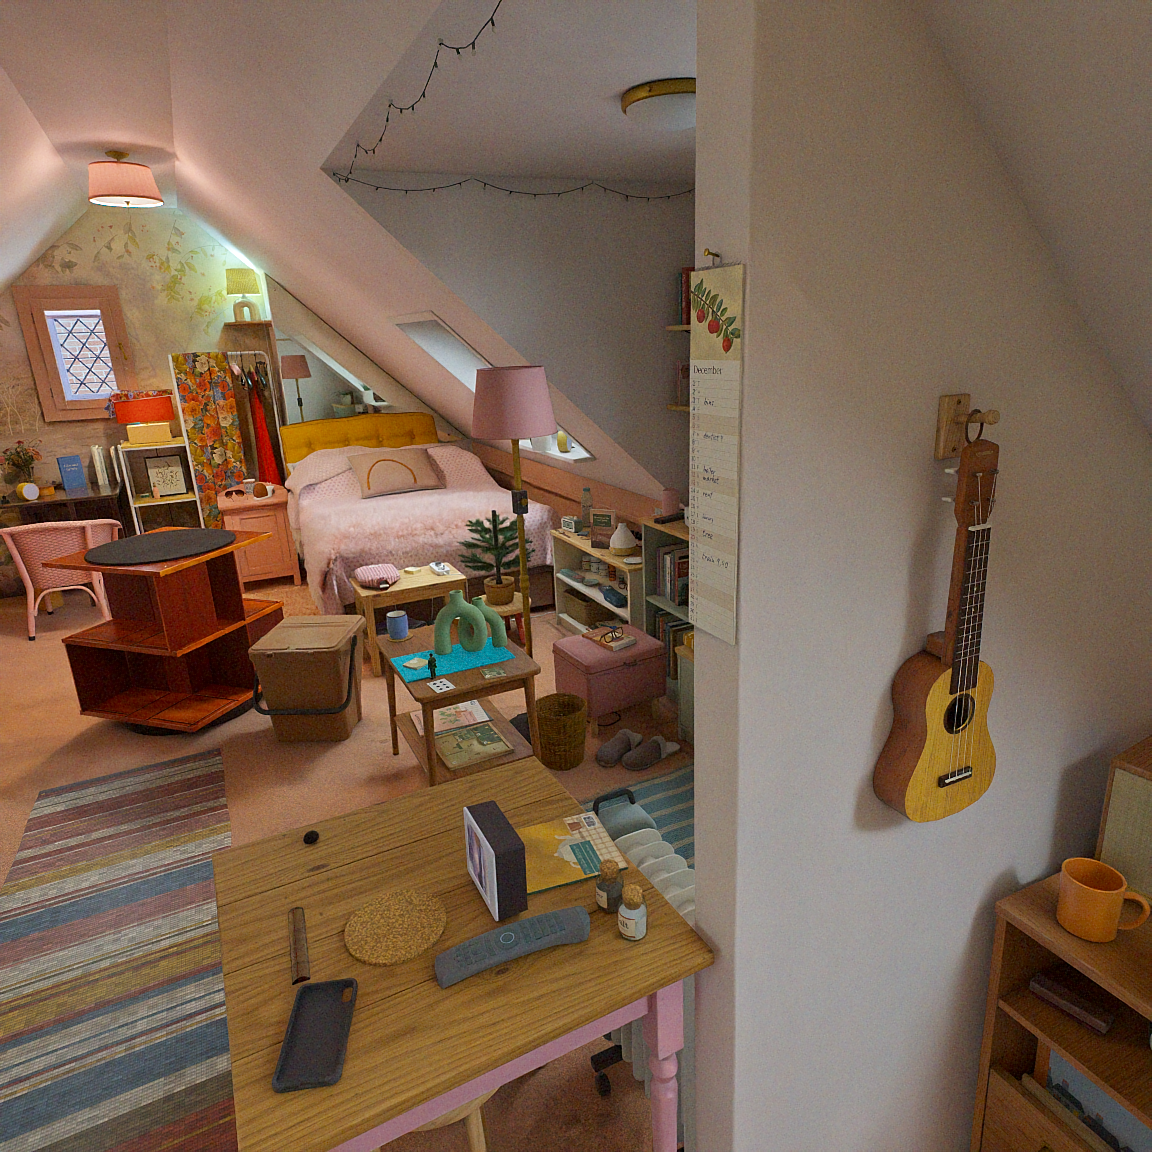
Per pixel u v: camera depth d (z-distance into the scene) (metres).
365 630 4.195
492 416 2.841
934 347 0.997
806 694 1.055
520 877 1.211
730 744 1.039
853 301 0.924
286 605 5.041
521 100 1.999
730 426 0.913
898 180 0.908
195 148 3.558
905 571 1.078
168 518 5.916
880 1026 1.322
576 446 4.304
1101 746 1.403
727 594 0.973
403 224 2.821
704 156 0.887
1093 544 1.245
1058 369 1.107
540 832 1.427
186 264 5.569
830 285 0.904
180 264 5.554
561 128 2.287
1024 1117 1.369
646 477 3.623
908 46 0.869
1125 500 1.251
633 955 1.147
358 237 3.121
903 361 0.981
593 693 3.186
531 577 4.724
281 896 1.306
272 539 5.446
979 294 1.007
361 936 1.199
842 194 0.880
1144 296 1.011
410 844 1.420
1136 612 1.344
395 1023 1.055
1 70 2.729
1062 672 1.296
